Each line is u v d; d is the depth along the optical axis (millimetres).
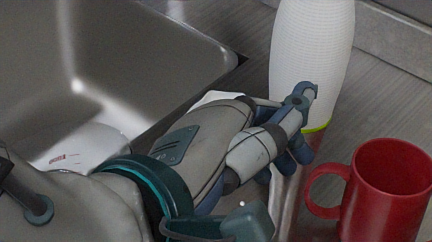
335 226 816
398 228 749
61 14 1193
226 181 456
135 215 398
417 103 973
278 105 524
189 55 1086
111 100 1243
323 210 808
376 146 781
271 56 599
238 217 348
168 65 1127
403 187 808
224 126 470
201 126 471
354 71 1014
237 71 1001
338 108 957
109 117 1238
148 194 406
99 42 1208
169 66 1126
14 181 299
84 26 1209
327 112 618
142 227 399
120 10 1134
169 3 1108
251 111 492
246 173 463
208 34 1058
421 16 980
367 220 751
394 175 806
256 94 969
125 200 396
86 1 1175
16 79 1186
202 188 437
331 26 555
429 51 980
